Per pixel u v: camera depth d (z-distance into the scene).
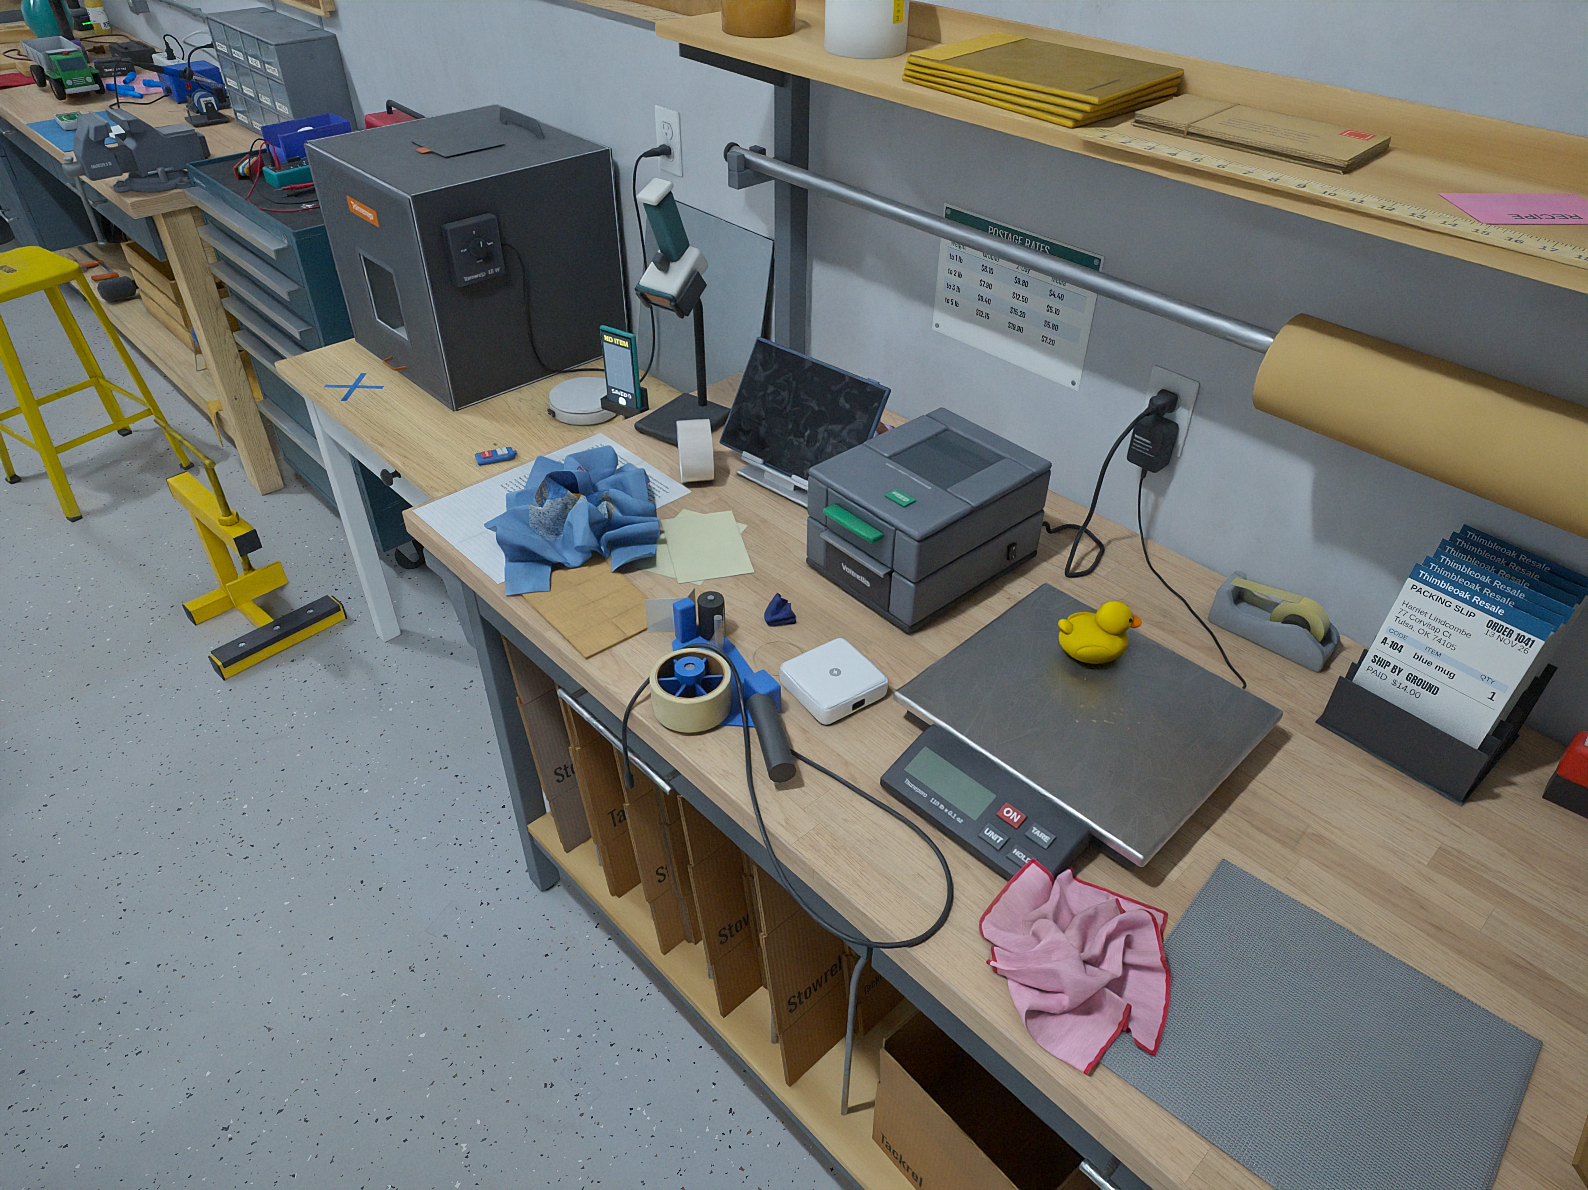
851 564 1.400
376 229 2.005
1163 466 1.476
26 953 2.015
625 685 1.297
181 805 2.296
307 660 2.659
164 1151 1.740
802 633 1.378
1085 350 1.515
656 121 1.983
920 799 1.139
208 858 2.190
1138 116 1.103
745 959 1.685
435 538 1.526
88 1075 1.835
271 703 2.540
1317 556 1.391
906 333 1.757
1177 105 1.130
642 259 2.215
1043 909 1.025
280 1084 1.828
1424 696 1.181
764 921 1.415
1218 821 1.148
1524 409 0.999
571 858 1.937
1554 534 1.173
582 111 2.148
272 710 2.522
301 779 2.358
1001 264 1.557
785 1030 1.549
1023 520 1.435
